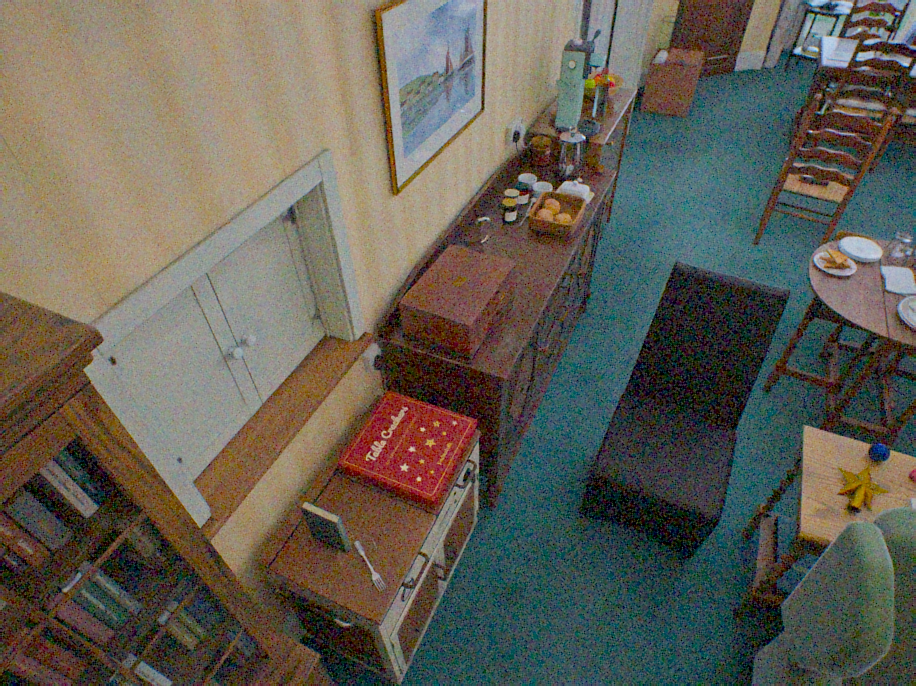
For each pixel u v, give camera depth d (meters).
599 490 2.184
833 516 1.672
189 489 1.322
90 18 0.838
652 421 2.219
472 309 1.833
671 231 4.035
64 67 0.825
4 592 0.669
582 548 2.367
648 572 2.289
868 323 2.265
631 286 3.600
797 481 2.572
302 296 1.714
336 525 1.486
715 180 4.544
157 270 1.081
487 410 2.036
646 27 4.475
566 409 2.899
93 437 0.719
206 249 1.158
